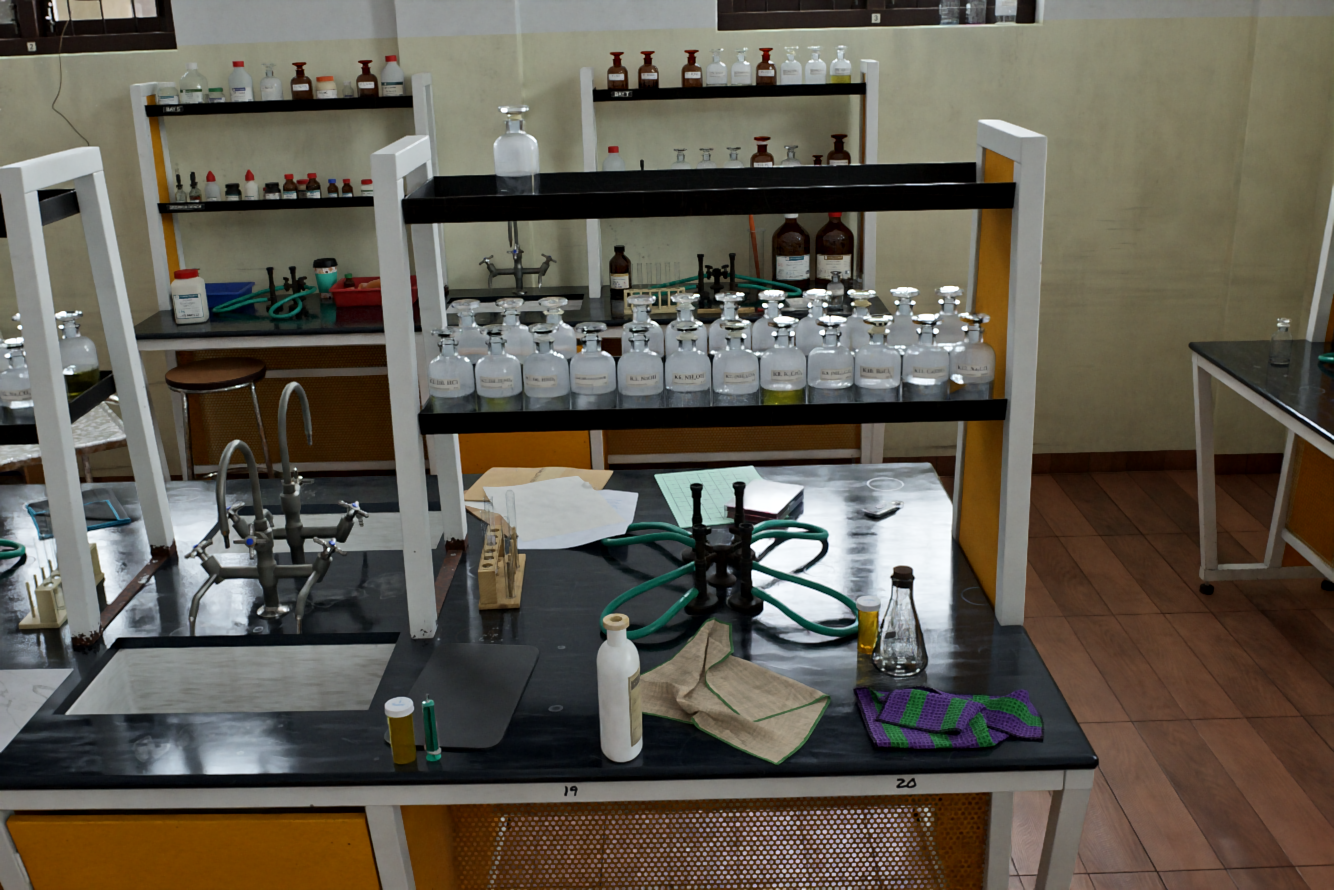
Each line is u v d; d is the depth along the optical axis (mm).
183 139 4565
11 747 1795
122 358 2261
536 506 2595
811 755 1729
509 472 2799
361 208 4647
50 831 1785
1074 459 4958
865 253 4429
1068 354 4821
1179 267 4710
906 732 1766
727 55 4467
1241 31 4431
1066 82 4493
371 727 1826
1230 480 4854
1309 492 3706
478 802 1745
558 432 4350
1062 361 4830
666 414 1997
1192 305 4757
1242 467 4902
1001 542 2053
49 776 1724
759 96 4296
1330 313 3653
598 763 1725
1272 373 3380
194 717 1863
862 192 1908
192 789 1740
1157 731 3219
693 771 1709
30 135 4560
